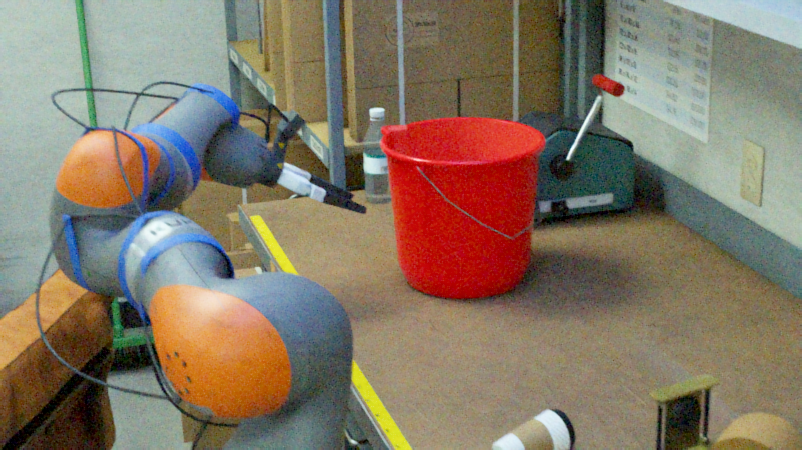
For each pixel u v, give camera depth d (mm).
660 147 2864
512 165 2347
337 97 3030
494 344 2249
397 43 3082
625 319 2333
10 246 4381
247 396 1584
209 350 1570
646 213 2854
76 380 2945
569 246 2678
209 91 2259
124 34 4275
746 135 2522
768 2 1862
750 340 2238
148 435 3863
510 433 1858
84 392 3120
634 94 2947
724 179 2621
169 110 2202
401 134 2545
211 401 1584
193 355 1577
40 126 4288
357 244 2719
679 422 1849
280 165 2354
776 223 2458
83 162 1881
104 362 3055
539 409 2025
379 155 2918
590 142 2776
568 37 3161
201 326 1591
